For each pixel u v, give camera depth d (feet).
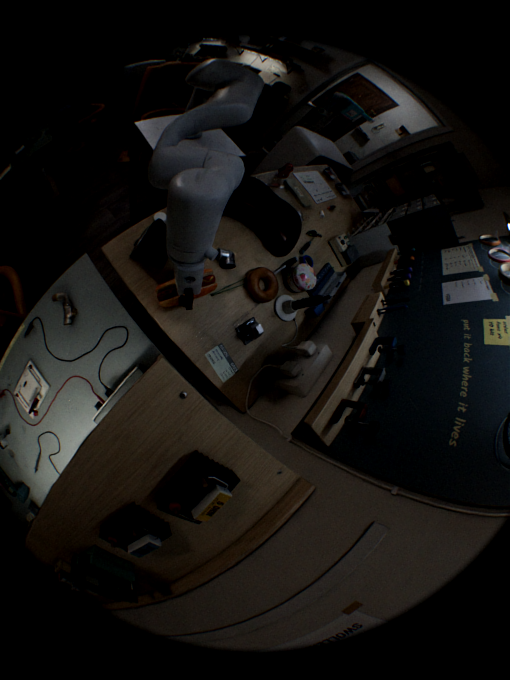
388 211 2.394
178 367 4.240
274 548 0.589
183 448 0.569
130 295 3.711
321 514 0.648
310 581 0.341
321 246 2.316
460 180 1.257
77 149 1.944
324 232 2.371
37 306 1.084
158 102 2.918
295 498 0.717
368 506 0.544
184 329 1.519
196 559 0.527
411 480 0.470
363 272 2.532
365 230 2.409
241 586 0.413
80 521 0.309
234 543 0.623
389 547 0.310
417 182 2.959
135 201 2.920
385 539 0.356
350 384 0.980
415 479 0.459
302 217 2.073
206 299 1.607
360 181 2.667
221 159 0.583
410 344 1.008
